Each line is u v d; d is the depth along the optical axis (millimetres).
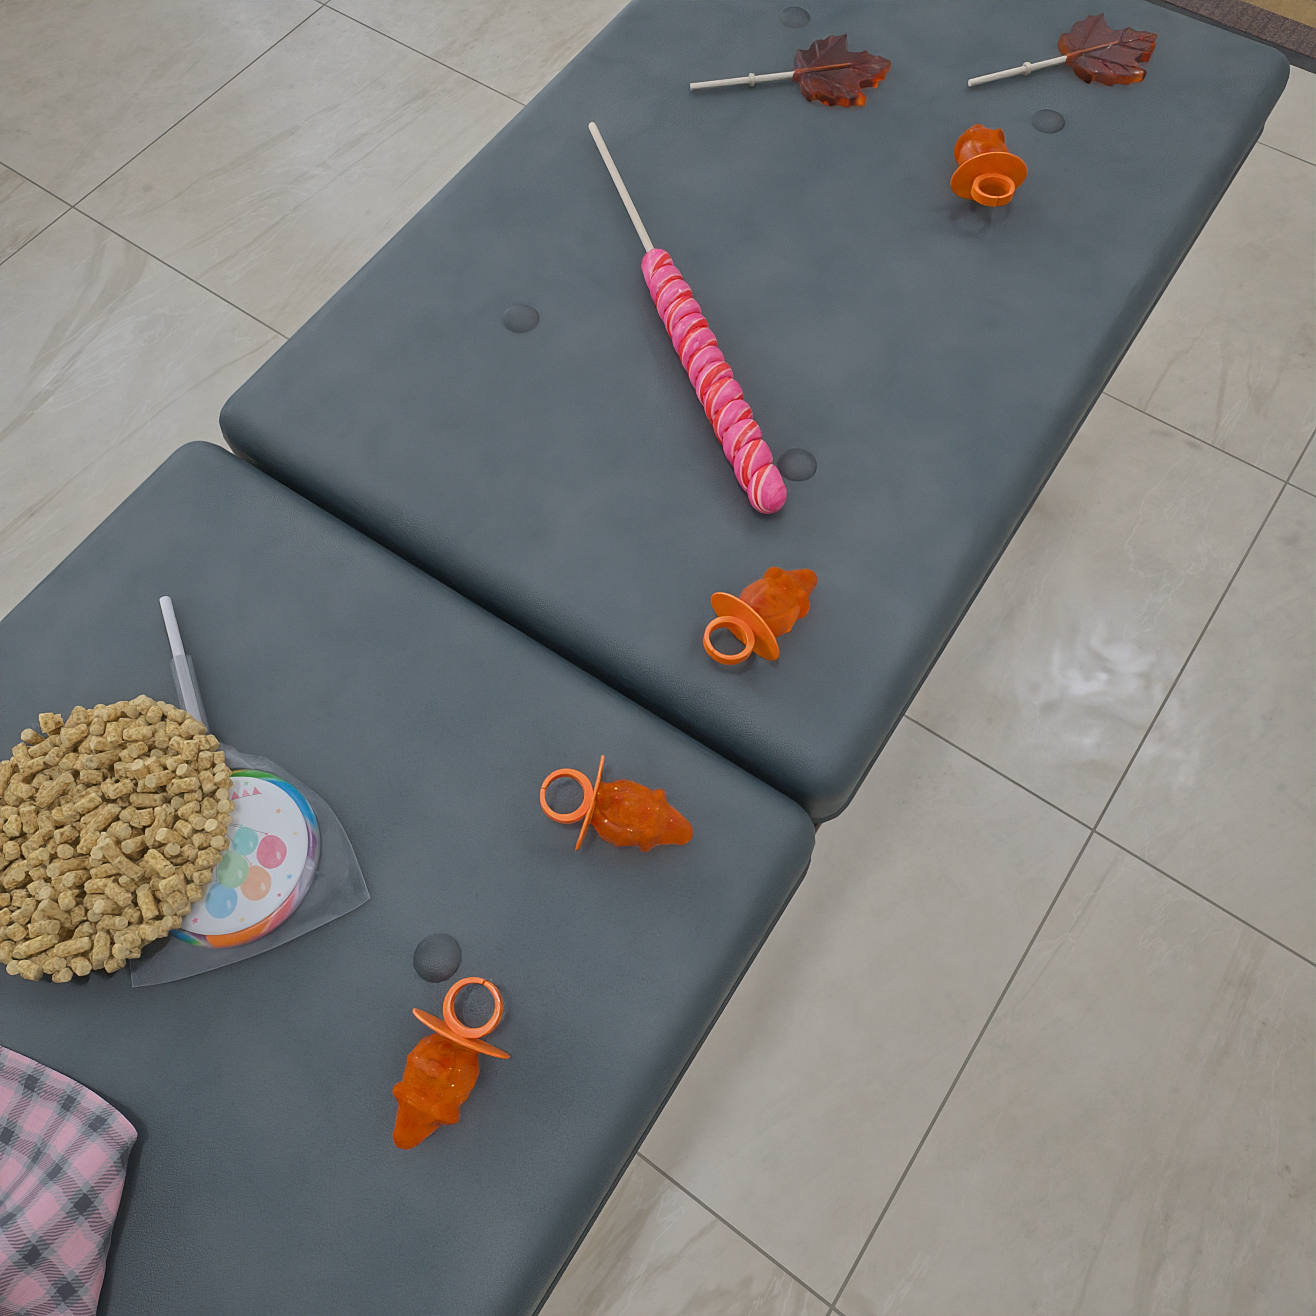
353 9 1398
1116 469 1081
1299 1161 818
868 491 535
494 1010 416
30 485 1097
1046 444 550
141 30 1387
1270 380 1123
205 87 1341
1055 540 1048
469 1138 415
